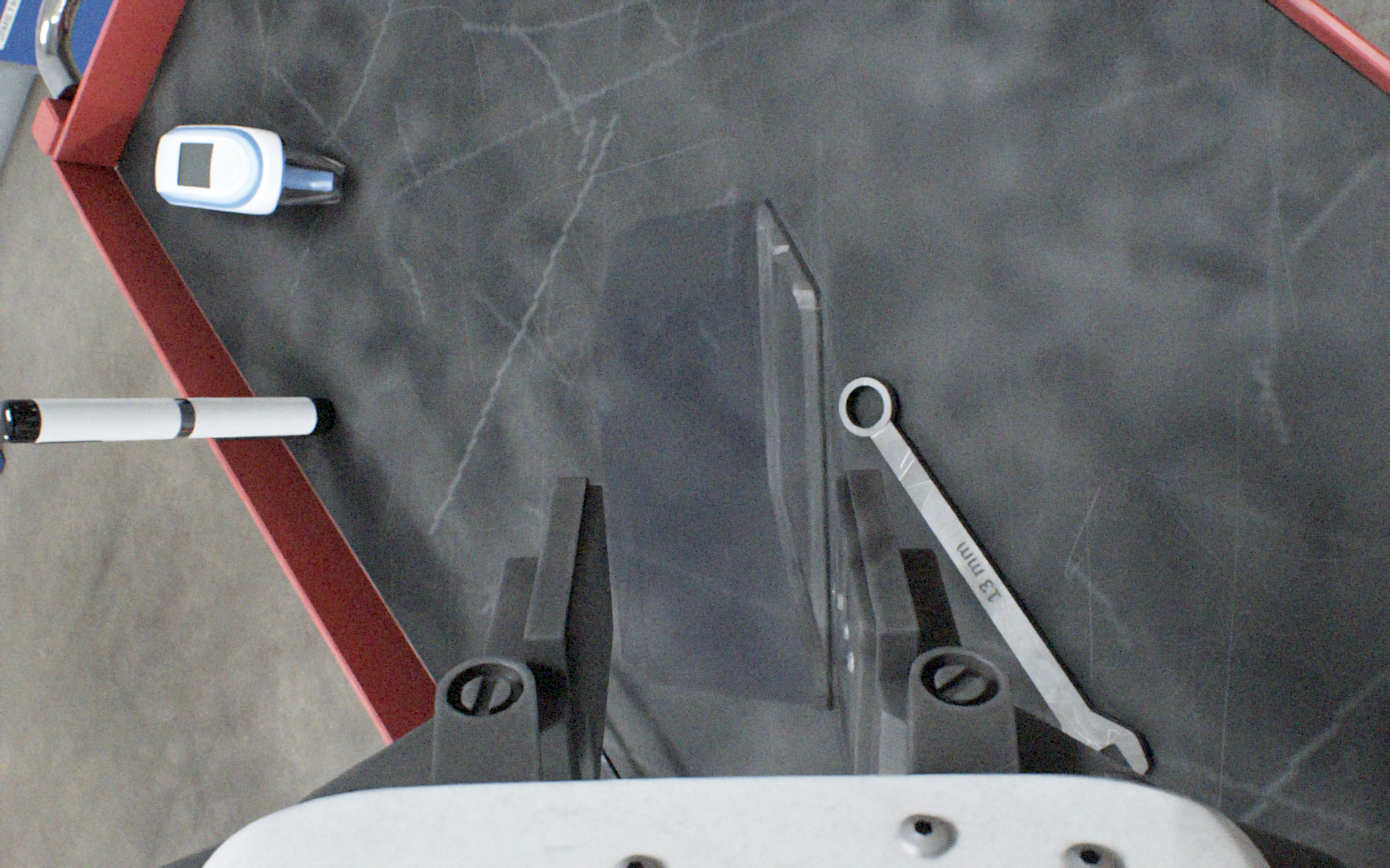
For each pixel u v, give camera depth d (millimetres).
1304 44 336
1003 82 391
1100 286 375
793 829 106
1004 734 135
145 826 2338
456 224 550
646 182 482
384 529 587
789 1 439
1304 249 339
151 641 2292
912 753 133
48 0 714
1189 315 359
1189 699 362
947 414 407
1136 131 366
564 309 511
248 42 644
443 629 564
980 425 400
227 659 2134
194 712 2207
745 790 110
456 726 139
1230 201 351
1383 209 326
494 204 535
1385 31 1022
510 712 141
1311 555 340
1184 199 359
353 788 138
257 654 2077
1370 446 330
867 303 424
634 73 484
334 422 608
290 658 2019
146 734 2318
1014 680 395
